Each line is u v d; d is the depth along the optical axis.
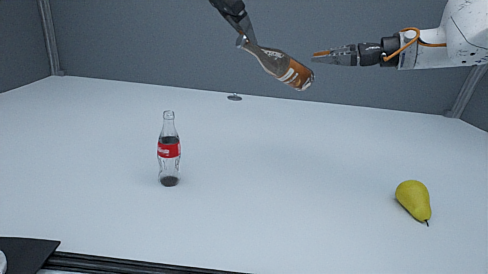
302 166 0.817
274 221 0.600
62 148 0.787
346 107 1.354
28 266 0.427
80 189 0.637
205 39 1.305
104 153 0.783
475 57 0.478
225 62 1.341
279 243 0.547
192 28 1.289
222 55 1.329
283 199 0.670
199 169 0.752
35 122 0.915
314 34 1.269
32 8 1.232
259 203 0.648
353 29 1.252
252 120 1.100
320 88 1.365
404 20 1.225
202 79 1.380
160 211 0.596
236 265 0.493
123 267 0.445
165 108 1.129
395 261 0.533
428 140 1.080
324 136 1.023
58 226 0.534
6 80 1.135
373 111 1.337
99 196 0.622
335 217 0.630
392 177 0.808
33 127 0.883
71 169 0.702
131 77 1.397
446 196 0.747
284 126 1.074
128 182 0.675
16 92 1.139
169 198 0.636
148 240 0.524
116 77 1.402
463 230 0.634
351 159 0.883
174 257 0.496
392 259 0.536
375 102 1.378
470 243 0.601
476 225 0.656
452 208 0.702
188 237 0.539
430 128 1.201
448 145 1.054
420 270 0.521
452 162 0.930
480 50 0.465
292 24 1.258
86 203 0.598
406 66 0.590
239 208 0.626
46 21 1.284
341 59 0.595
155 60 1.357
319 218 0.622
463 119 1.333
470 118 1.299
